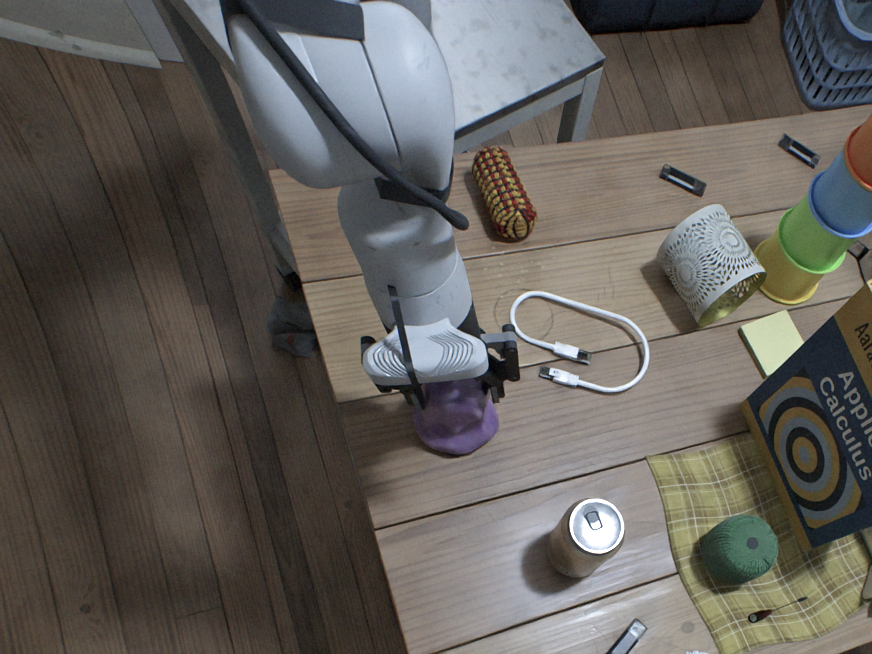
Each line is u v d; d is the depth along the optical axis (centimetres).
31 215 144.3
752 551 73.1
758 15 208.2
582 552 64.3
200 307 147.0
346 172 36.5
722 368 87.0
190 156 155.1
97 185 148.7
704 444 83.7
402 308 48.2
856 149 71.4
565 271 85.1
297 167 35.5
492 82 95.9
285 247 133.1
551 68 98.9
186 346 144.3
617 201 89.5
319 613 137.1
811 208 78.5
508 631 72.2
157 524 134.4
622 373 83.4
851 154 72.2
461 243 82.5
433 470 74.6
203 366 144.0
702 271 79.9
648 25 189.2
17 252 141.9
